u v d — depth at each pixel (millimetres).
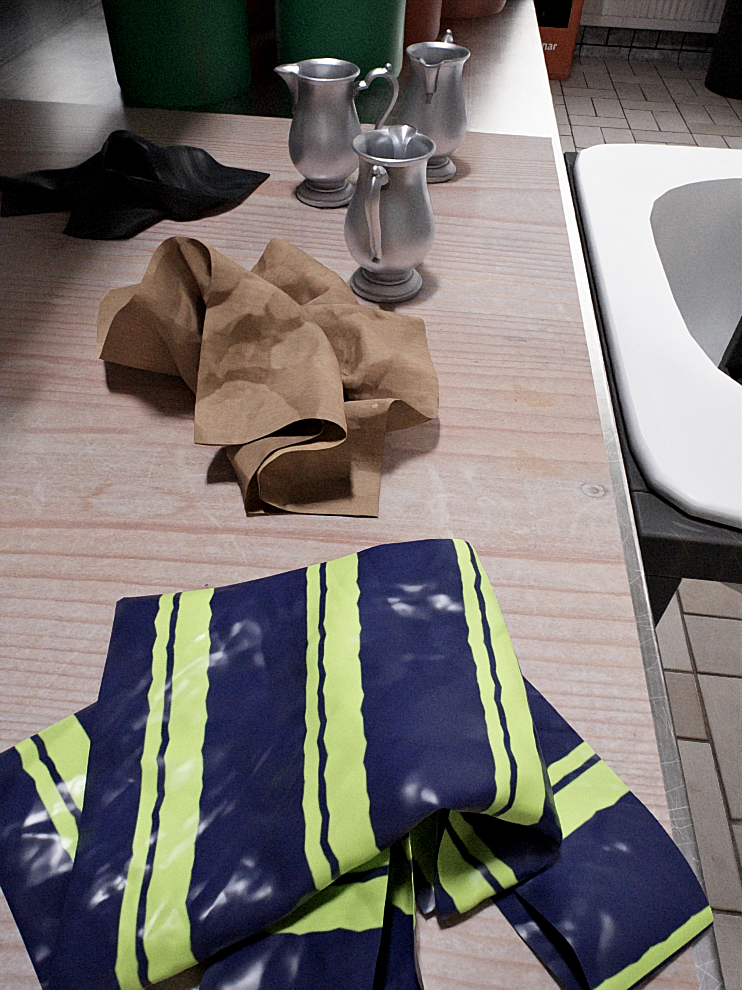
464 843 272
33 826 273
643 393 534
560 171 740
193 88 826
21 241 599
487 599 316
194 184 654
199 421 394
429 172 697
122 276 565
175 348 415
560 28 3342
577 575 373
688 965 254
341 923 235
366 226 507
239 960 237
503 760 249
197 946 233
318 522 393
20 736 305
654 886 259
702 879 278
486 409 465
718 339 940
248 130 783
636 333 589
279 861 239
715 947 262
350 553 379
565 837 274
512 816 245
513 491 414
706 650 1291
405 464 427
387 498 407
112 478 412
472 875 263
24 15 953
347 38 855
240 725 288
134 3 769
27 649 334
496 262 598
